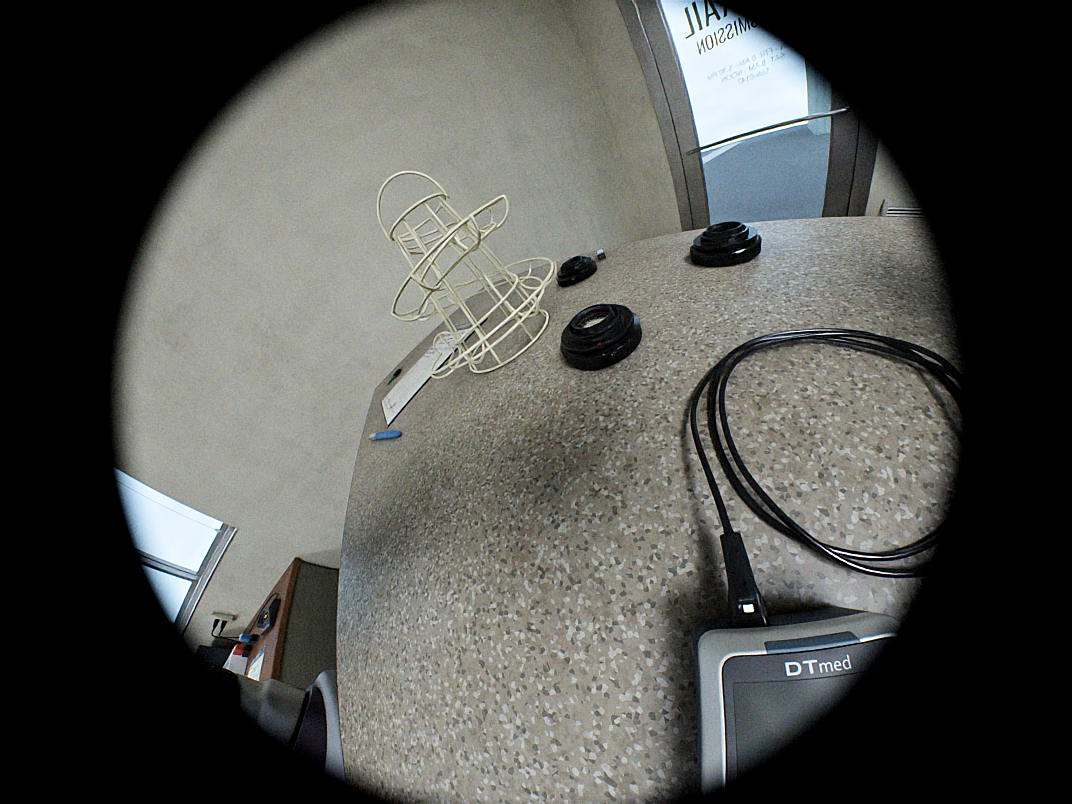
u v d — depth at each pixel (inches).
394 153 20.09
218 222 11.39
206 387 15.27
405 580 4.86
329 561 31.26
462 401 9.94
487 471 6.14
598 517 3.81
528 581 3.59
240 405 18.60
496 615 3.37
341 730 2.20
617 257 12.32
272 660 12.37
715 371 4.19
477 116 23.17
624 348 5.93
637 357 5.97
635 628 2.36
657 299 7.27
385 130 18.06
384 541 6.37
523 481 5.27
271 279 17.51
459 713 2.23
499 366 10.08
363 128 16.52
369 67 12.74
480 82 20.60
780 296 4.36
